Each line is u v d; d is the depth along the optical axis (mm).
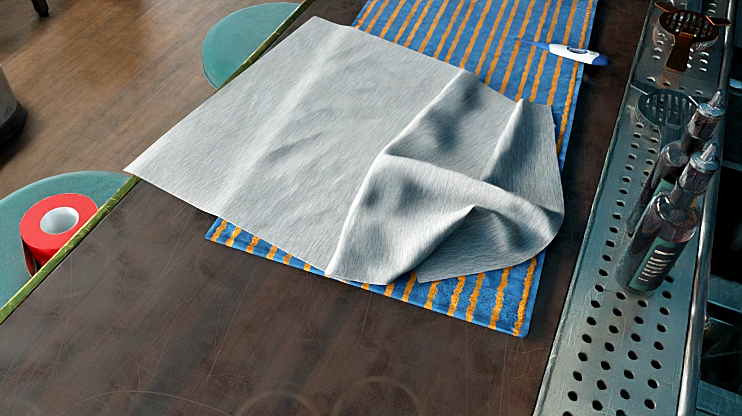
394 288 580
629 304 585
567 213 655
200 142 699
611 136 737
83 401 502
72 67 2551
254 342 543
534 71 805
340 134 711
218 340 542
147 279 580
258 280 584
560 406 517
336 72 785
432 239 597
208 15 2835
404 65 800
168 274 585
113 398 505
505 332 558
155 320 553
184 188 654
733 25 897
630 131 745
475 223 628
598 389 528
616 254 623
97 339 538
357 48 820
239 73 784
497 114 745
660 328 608
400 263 589
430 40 841
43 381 512
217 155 687
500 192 634
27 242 958
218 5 2891
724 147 1253
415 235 601
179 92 2476
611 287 597
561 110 757
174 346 537
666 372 541
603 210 661
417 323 561
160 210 635
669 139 717
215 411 501
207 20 2808
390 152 683
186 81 2522
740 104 1185
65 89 2460
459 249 611
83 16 2789
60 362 523
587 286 597
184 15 2827
